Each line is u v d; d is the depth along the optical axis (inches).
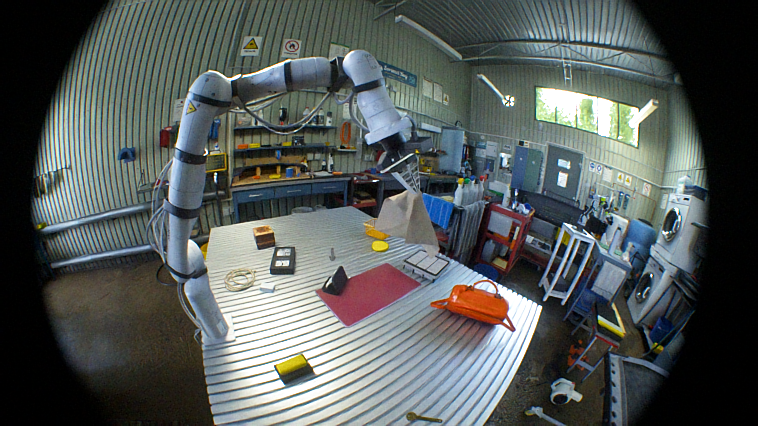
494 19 67.17
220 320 17.57
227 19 44.03
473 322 24.99
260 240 39.64
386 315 27.41
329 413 12.33
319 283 32.97
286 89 12.51
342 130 103.89
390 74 109.33
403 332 24.52
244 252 38.02
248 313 23.24
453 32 101.52
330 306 27.74
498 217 74.70
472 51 122.70
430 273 34.79
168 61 36.16
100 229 31.69
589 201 90.29
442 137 157.64
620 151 56.87
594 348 27.24
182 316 39.98
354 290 31.87
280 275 33.50
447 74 138.48
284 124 86.78
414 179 17.58
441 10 76.71
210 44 46.22
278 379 15.24
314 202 111.12
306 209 104.04
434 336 23.13
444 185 152.88
